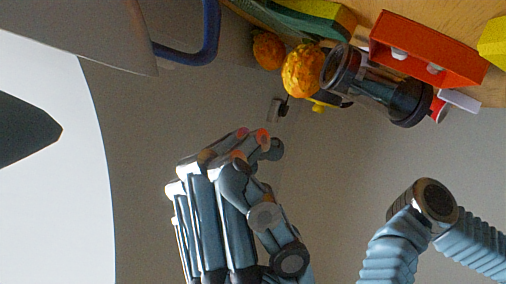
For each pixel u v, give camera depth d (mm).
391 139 1291
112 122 341
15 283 395
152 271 465
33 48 306
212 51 192
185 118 429
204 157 114
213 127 521
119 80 336
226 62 479
